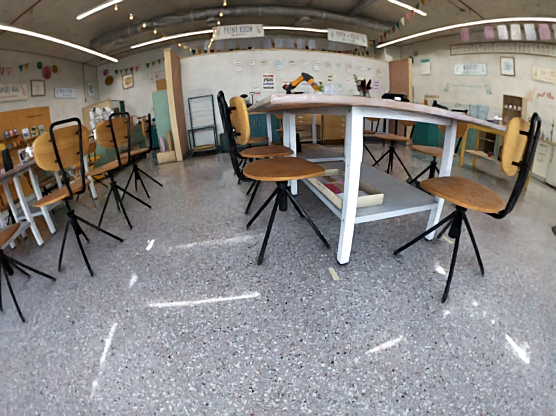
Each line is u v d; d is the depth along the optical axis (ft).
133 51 16.160
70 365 1.428
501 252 2.862
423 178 7.197
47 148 2.101
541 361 0.770
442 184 2.548
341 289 2.856
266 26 15.103
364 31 16.951
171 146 12.188
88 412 0.989
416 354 1.739
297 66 13.301
